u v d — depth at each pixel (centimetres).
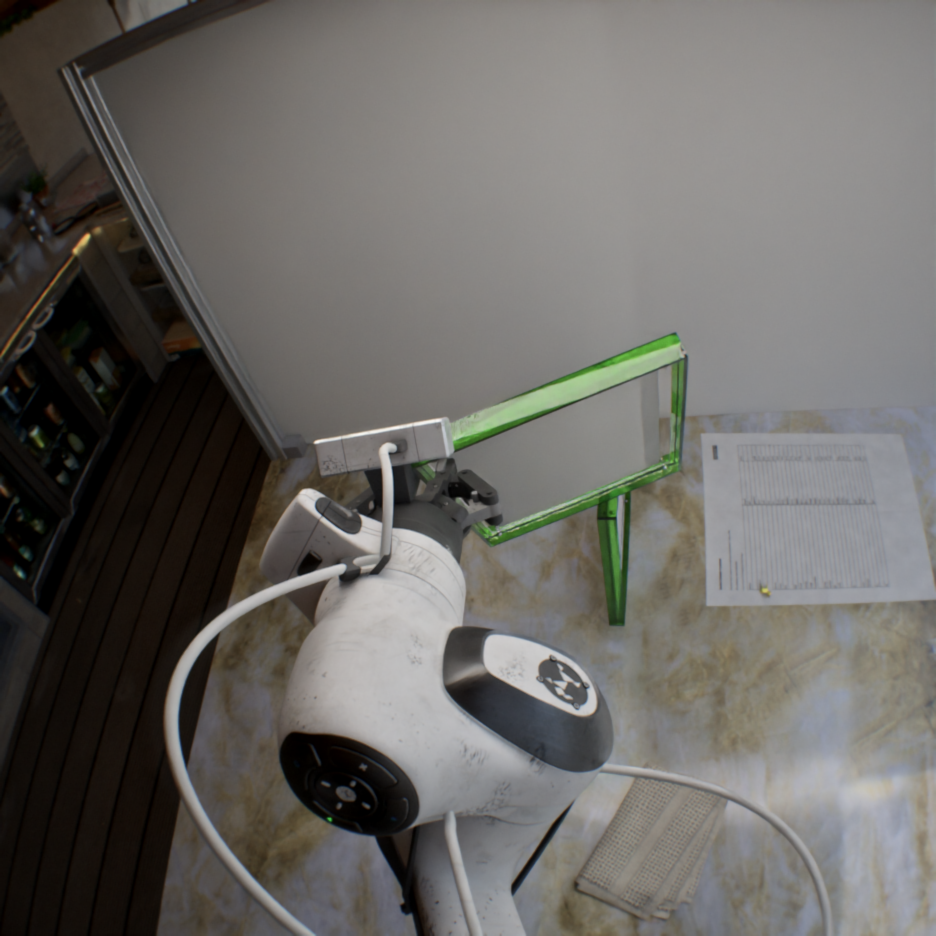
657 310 114.6
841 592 104.4
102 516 286.6
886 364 115.6
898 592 101.3
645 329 118.2
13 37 274.6
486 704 33.6
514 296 115.8
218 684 119.4
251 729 112.6
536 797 34.1
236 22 78.3
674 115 86.0
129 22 376.0
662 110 85.7
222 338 126.4
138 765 208.3
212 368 332.2
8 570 234.2
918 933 67.1
